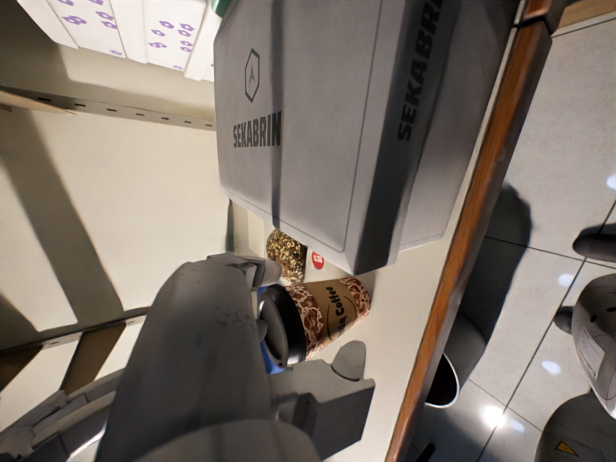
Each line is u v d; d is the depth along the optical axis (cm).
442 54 9.4
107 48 41.0
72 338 55.2
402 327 21.7
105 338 55.6
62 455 10.3
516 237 71.1
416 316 20.3
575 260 61.3
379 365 24.9
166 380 5.1
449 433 97.7
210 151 61.2
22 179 43.7
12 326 49.2
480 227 16.3
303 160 13.6
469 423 90.1
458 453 95.4
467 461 92.6
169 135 54.9
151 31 34.9
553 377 67.8
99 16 31.8
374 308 24.5
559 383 66.9
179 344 5.8
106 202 51.9
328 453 8.2
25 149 42.8
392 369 23.4
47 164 44.9
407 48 8.1
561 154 61.1
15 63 39.2
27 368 52.9
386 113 8.6
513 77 13.1
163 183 57.2
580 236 59.6
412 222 13.4
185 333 6.0
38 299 50.3
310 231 13.9
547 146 63.1
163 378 5.1
